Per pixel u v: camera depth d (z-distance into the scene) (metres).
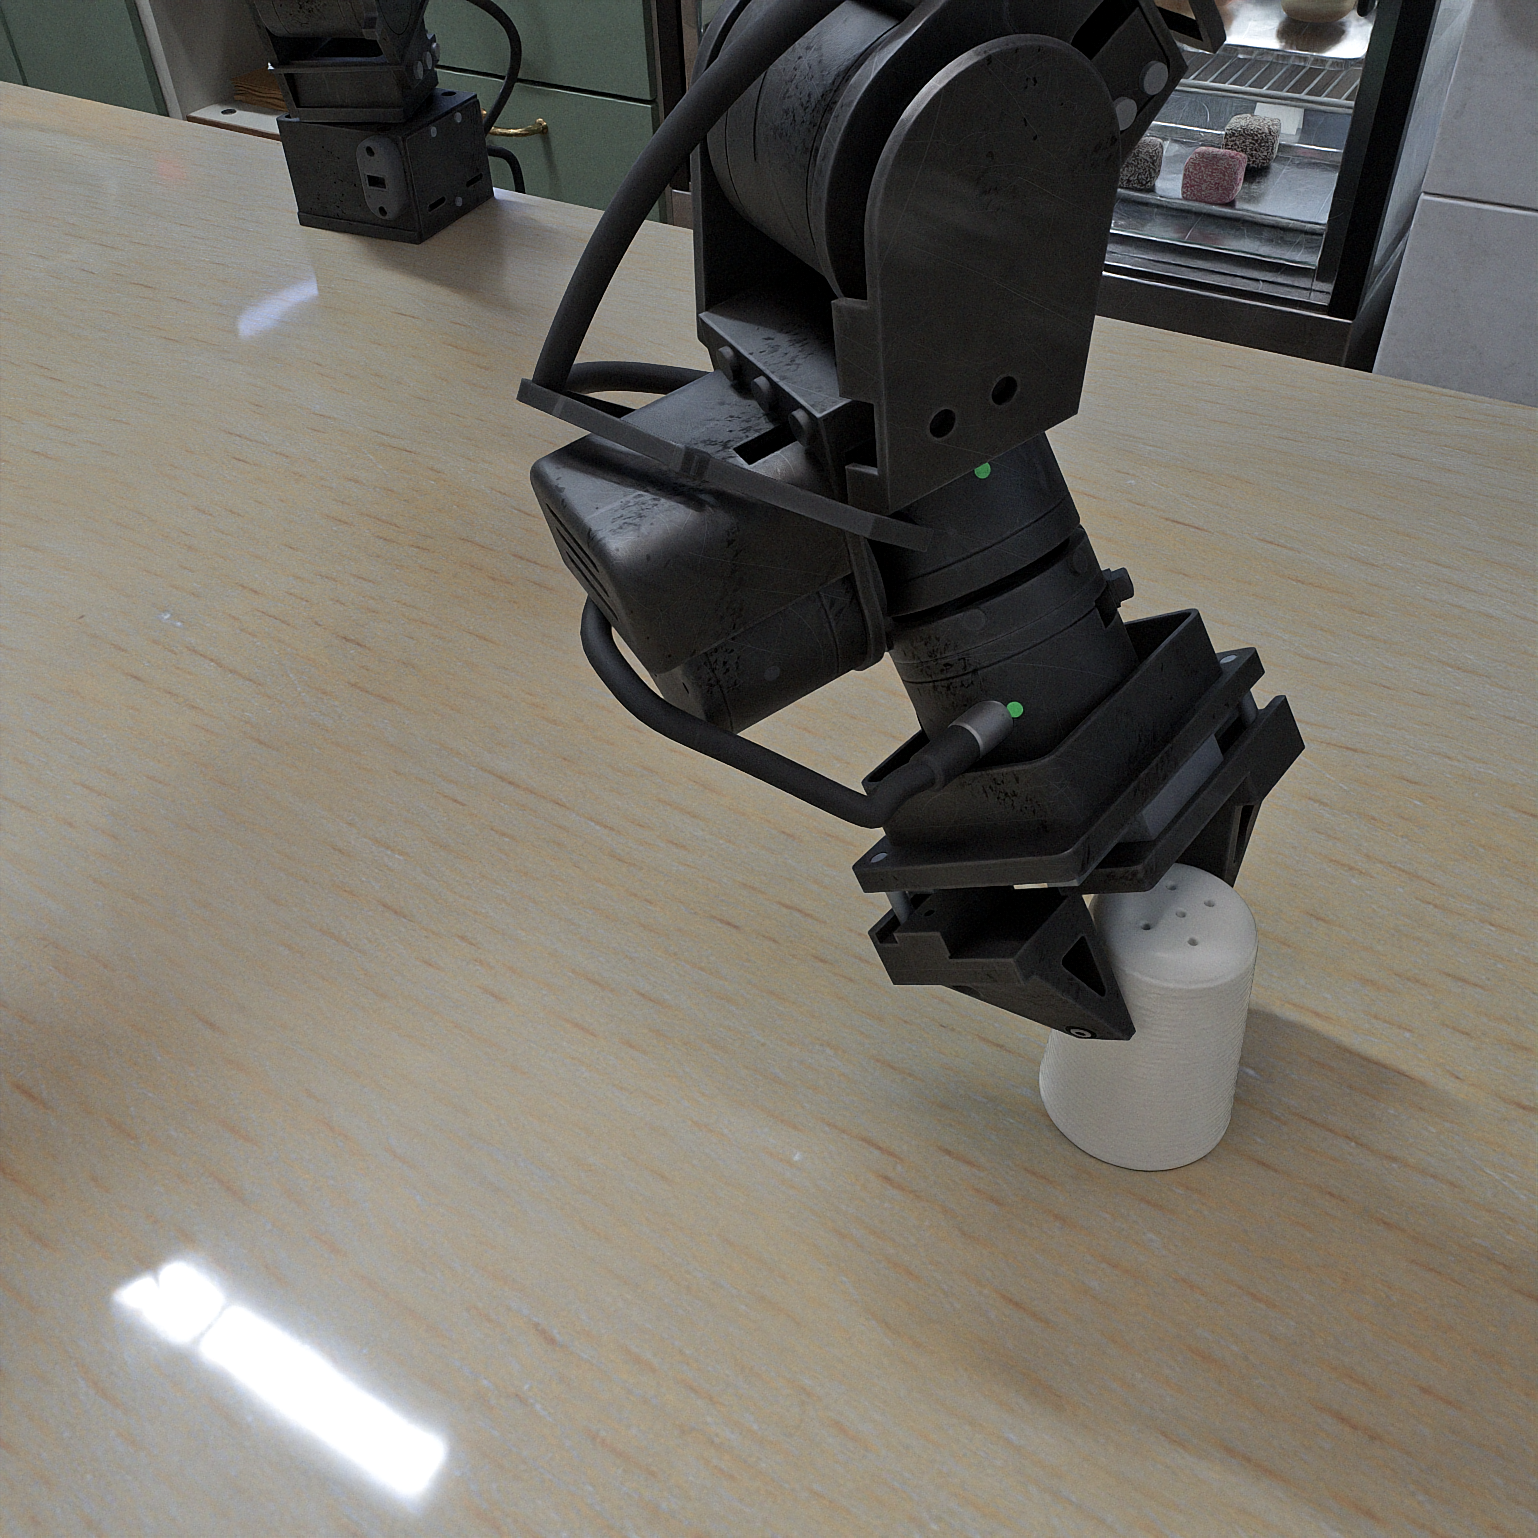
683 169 1.863
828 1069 0.443
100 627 0.627
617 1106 0.435
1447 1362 0.370
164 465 0.730
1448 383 1.537
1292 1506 0.346
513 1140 0.428
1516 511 0.661
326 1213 0.412
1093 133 0.269
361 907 0.500
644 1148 0.424
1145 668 0.358
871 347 0.276
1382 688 0.570
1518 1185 0.407
